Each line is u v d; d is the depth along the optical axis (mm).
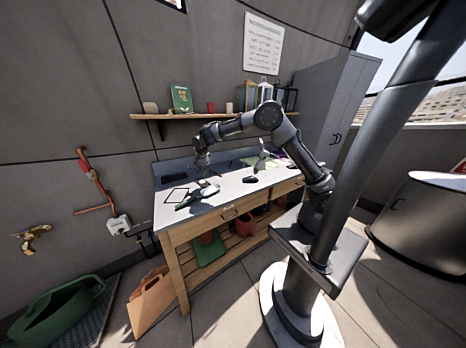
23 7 585
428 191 1074
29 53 612
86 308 936
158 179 946
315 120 1243
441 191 1033
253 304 945
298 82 1312
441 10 222
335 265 471
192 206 658
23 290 900
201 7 811
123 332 882
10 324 940
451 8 217
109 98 741
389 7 219
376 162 291
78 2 624
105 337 879
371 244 1368
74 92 684
